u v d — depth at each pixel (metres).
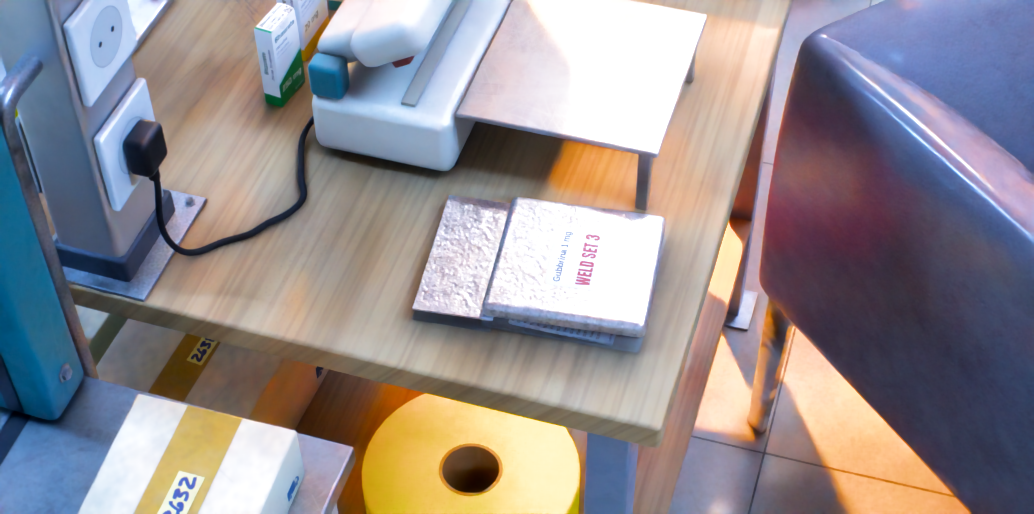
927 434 1.780
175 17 1.622
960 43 1.738
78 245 1.346
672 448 1.940
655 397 1.266
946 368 1.689
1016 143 1.787
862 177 1.694
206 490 1.159
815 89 1.715
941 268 1.626
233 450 1.185
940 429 1.750
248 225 1.407
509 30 1.472
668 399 1.265
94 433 1.271
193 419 1.205
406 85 1.424
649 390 1.271
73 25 1.152
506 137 1.483
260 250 1.386
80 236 1.335
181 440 1.191
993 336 1.589
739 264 2.156
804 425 2.230
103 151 1.245
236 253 1.383
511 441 1.841
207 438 1.192
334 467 1.246
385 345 1.308
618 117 1.385
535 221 1.358
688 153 1.465
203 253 1.384
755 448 2.204
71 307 1.318
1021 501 1.658
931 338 1.692
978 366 1.632
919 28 1.730
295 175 1.452
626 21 1.480
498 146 1.475
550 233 1.348
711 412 2.250
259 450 1.185
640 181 1.388
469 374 1.285
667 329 1.316
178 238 1.392
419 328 1.320
